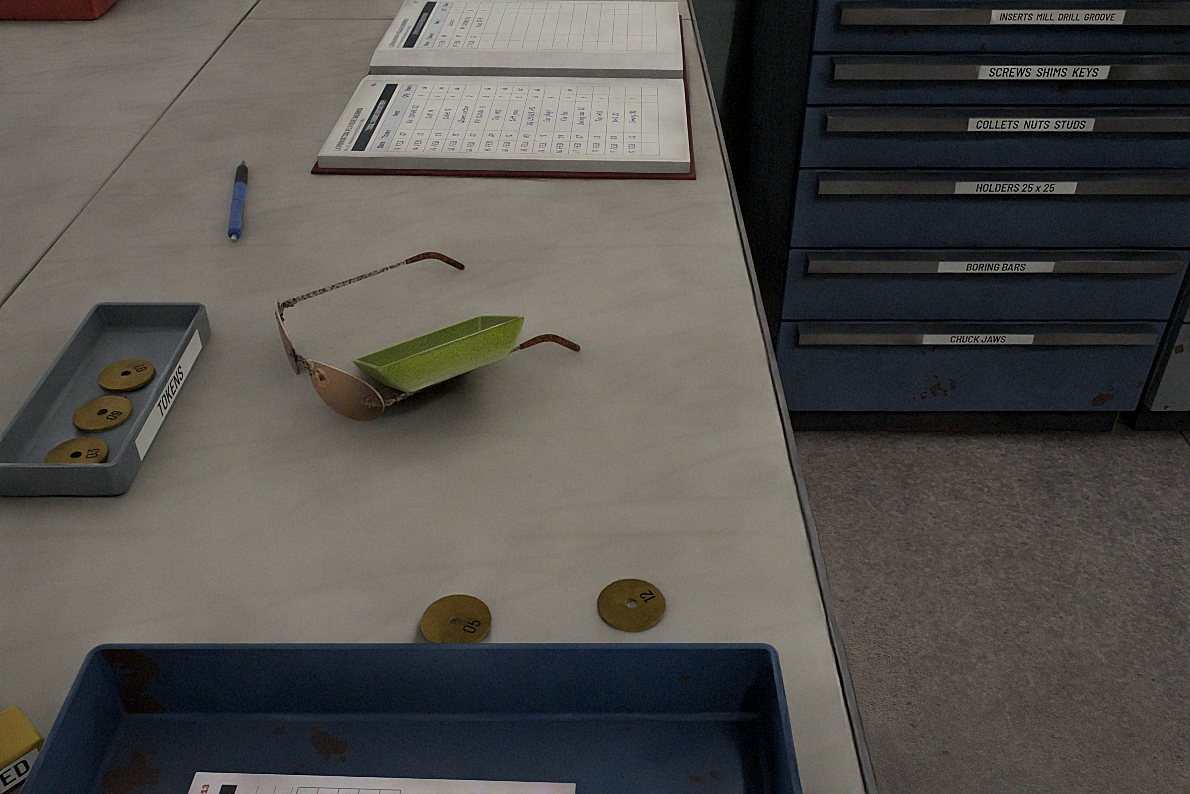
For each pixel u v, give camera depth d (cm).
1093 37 168.9
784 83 193.3
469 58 105.6
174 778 42.6
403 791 41.6
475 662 43.1
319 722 44.7
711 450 59.6
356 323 70.0
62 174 88.0
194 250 77.8
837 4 165.8
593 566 52.4
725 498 56.4
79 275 74.9
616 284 74.1
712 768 43.0
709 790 42.2
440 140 90.5
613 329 69.5
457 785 41.9
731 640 48.7
